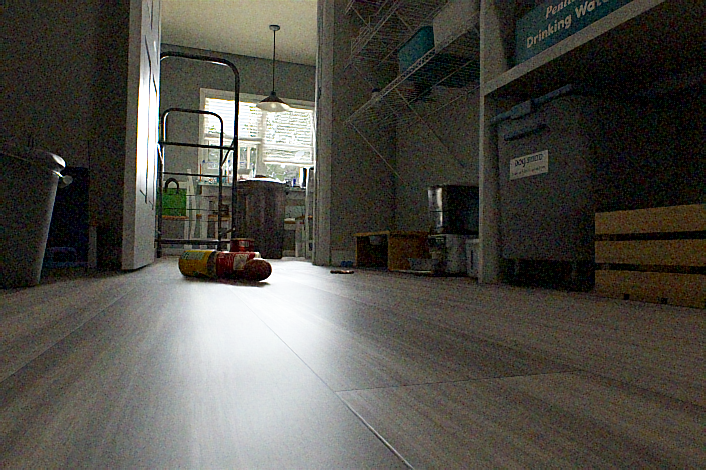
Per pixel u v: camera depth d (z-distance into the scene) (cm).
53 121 215.4
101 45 222.8
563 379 29.4
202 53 595.6
